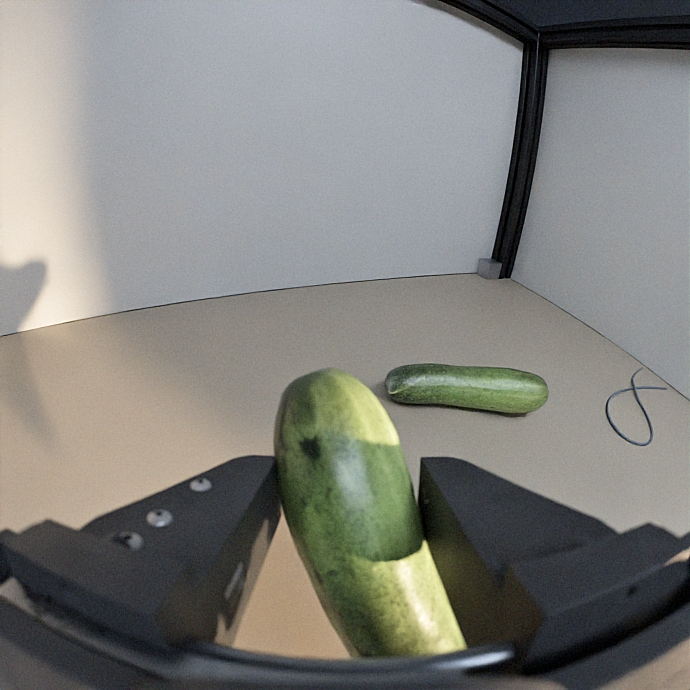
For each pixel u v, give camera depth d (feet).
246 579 0.205
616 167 1.297
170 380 1.024
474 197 1.924
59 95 0.742
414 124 1.520
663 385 1.207
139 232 1.254
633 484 0.730
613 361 1.376
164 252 1.358
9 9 0.408
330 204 1.594
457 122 1.599
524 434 0.946
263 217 1.489
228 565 0.176
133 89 0.905
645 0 2.712
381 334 1.410
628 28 0.802
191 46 0.908
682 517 0.580
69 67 0.698
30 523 0.454
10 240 0.917
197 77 1.005
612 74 1.075
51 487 0.563
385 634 0.224
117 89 0.869
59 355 1.033
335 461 0.295
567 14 4.449
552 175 1.725
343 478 0.286
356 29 1.123
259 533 0.258
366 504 0.278
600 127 1.296
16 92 0.620
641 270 1.317
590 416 1.019
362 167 1.552
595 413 1.033
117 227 1.190
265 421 0.928
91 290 1.258
